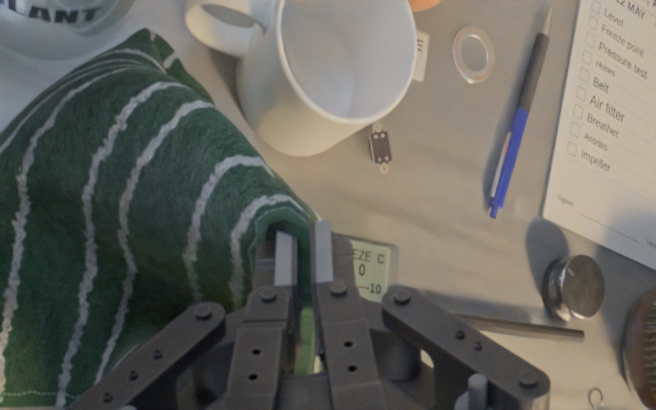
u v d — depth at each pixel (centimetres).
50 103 34.7
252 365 19.4
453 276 54.7
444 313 22.9
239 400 17.9
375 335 22.9
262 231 26.3
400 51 46.9
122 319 39.7
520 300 57.4
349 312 22.6
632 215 64.5
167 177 30.5
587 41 65.3
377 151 51.9
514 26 61.7
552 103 62.4
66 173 33.6
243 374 19.0
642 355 59.0
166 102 31.6
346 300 23.0
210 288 33.8
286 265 24.4
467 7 59.6
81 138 33.1
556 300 57.1
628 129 66.0
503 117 59.6
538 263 58.9
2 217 35.2
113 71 35.0
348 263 25.6
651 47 69.4
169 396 19.7
